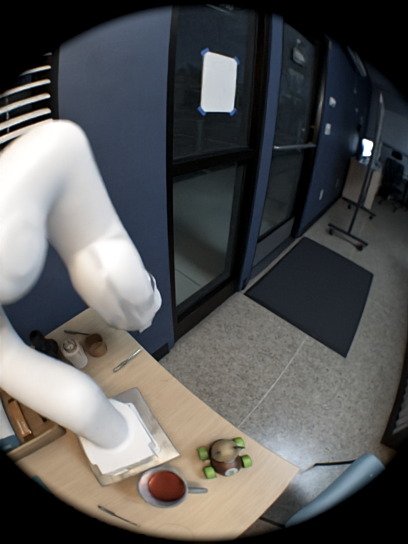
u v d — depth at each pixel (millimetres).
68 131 140
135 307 277
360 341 1439
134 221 767
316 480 751
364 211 3343
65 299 681
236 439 388
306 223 2462
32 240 122
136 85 498
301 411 1092
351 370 1266
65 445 349
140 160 662
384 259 2277
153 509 272
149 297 289
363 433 913
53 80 352
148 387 496
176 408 462
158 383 506
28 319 588
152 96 557
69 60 317
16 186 106
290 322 1578
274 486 316
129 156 625
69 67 331
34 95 363
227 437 413
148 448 319
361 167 3062
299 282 1891
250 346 1438
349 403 1089
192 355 1377
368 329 1519
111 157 583
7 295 111
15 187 106
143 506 275
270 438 984
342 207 3306
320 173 2121
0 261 97
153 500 257
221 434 419
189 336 1481
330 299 1753
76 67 344
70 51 299
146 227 821
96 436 243
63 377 210
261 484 323
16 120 337
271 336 1497
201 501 296
